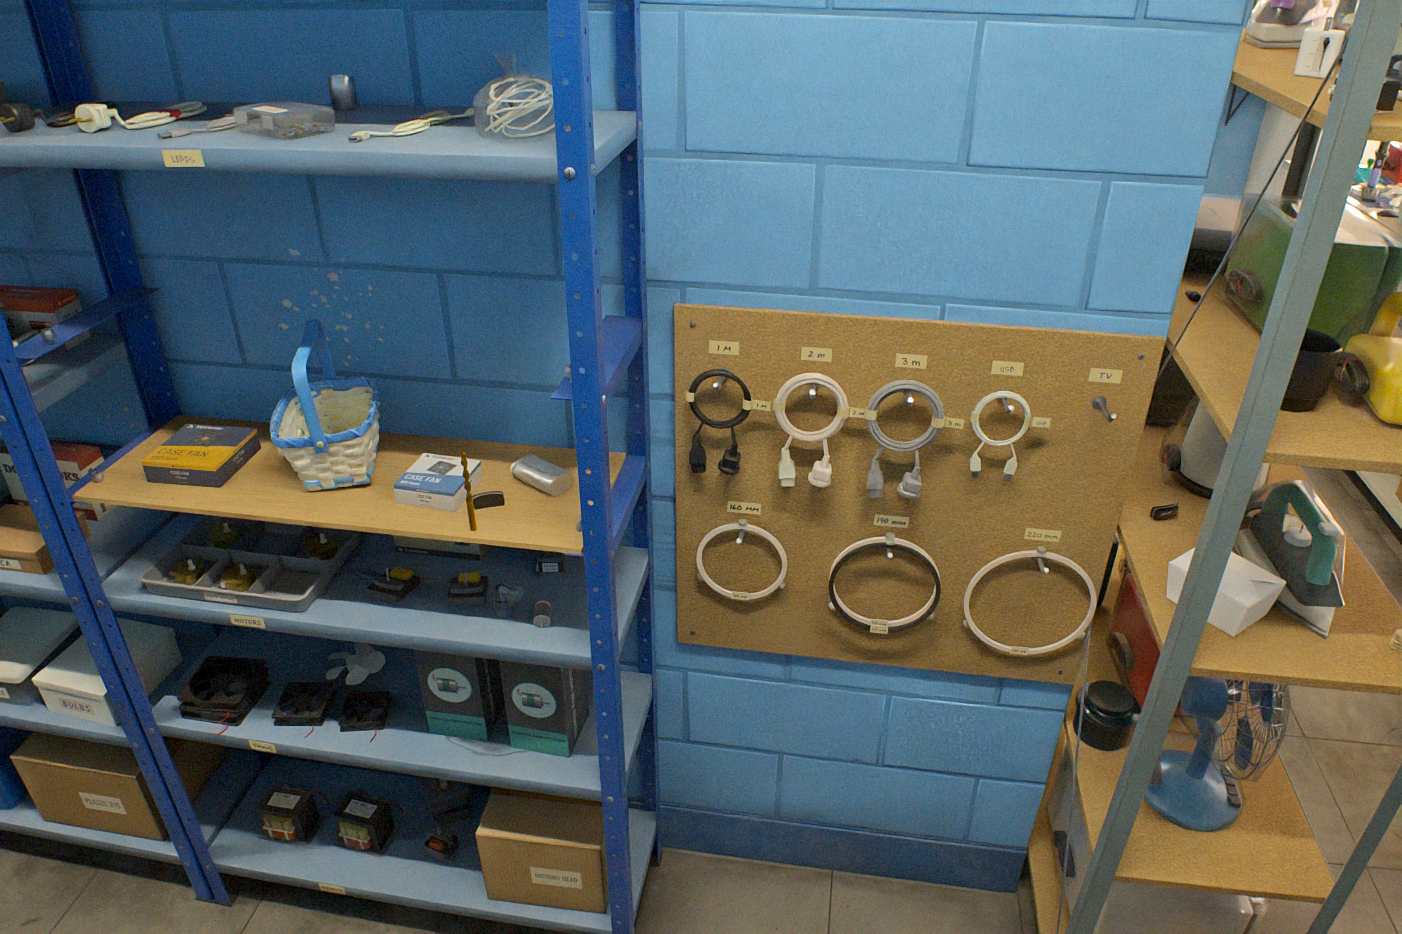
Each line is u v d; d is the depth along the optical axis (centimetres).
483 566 167.1
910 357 147.0
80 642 187.7
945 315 144.5
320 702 176.9
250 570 161.4
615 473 155.8
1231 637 134.9
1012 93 127.3
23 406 140.7
